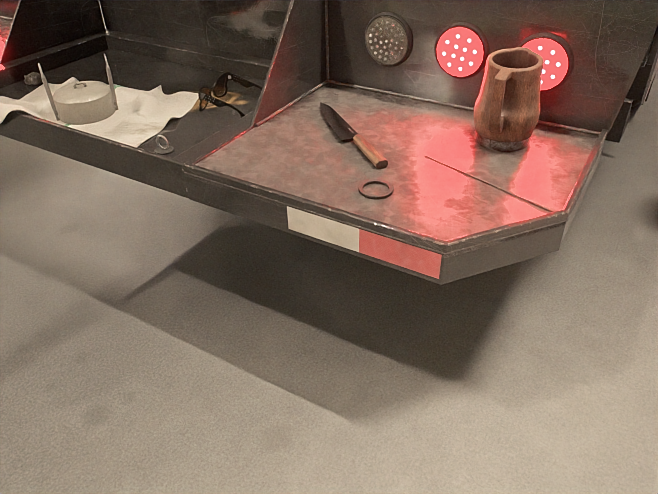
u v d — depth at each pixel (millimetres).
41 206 1837
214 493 1035
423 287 1478
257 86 1547
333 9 1418
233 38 1715
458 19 1273
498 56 1164
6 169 2043
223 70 1735
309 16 1376
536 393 1198
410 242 944
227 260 1588
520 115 1135
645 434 1113
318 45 1447
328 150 1214
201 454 1100
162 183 1212
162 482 1054
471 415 1158
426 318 1386
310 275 1527
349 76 1494
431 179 1106
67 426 1158
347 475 1058
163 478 1061
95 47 1910
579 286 1468
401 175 1121
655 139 2120
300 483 1047
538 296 1440
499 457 1080
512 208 1018
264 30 1642
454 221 989
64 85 1626
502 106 1135
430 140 1241
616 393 1194
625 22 1111
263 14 1616
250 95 1588
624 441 1102
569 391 1201
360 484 1043
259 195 1074
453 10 1268
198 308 1433
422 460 1079
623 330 1339
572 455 1080
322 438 1122
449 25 1285
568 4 1145
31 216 1791
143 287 1503
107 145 1243
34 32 1768
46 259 1610
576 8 1142
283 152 1211
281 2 1565
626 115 2050
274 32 1628
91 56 1891
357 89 1486
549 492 1022
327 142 1244
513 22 1216
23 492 1045
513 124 1142
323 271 1540
